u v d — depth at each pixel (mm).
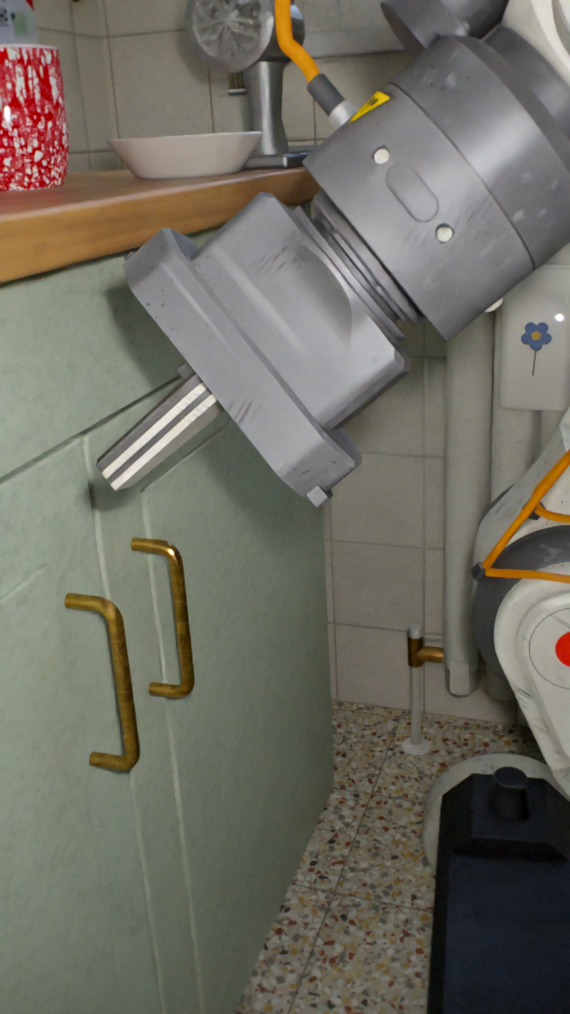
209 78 1313
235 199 683
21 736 551
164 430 375
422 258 323
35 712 564
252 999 1068
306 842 1164
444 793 1106
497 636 667
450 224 319
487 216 319
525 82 313
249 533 889
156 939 761
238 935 936
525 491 728
